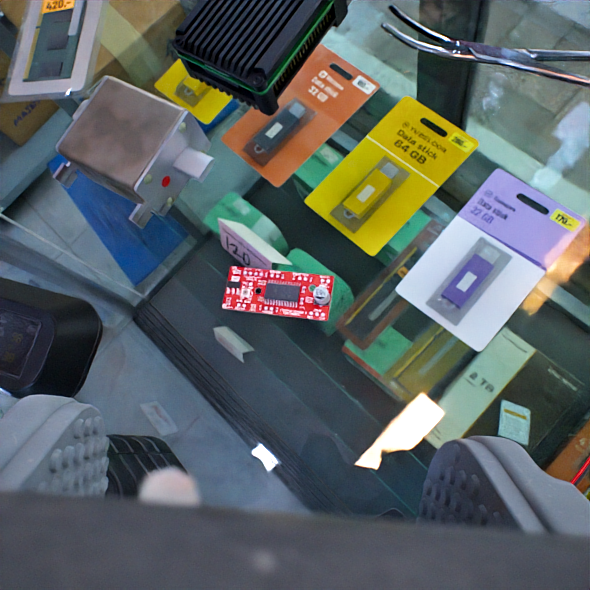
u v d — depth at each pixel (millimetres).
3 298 224
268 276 233
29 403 78
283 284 227
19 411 75
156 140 229
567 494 71
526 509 68
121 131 235
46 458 68
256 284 233
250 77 237
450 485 88
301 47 246
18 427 71
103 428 93
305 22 237
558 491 72
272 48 235
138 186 226
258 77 236
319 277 228
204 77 261
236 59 238
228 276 237
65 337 218
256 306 230
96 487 90
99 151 234
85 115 242
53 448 70
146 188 231
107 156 232
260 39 238
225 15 246
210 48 242
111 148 233
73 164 250
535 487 72
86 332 228
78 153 236
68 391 225
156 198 240
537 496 70
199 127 243
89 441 84
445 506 89
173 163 239
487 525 73
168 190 245
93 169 234
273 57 234
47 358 212
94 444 88
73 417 77
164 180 239
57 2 300
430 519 95
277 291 227
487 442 83
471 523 78
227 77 245
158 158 229
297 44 242
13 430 70
